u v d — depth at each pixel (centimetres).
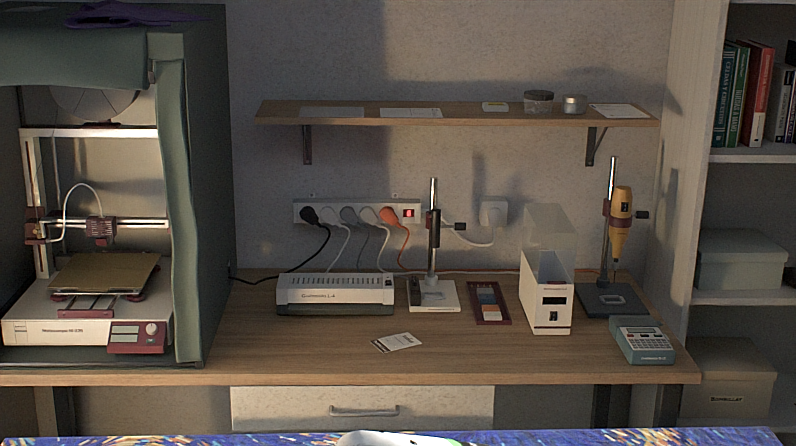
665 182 234.2
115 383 190.6
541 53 231.4
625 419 266.9
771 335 258.2
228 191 226.7
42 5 210.8
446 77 232.5
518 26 229.0
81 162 232.0
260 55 229.1
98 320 197.8
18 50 167.6
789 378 259.5
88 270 213.7
